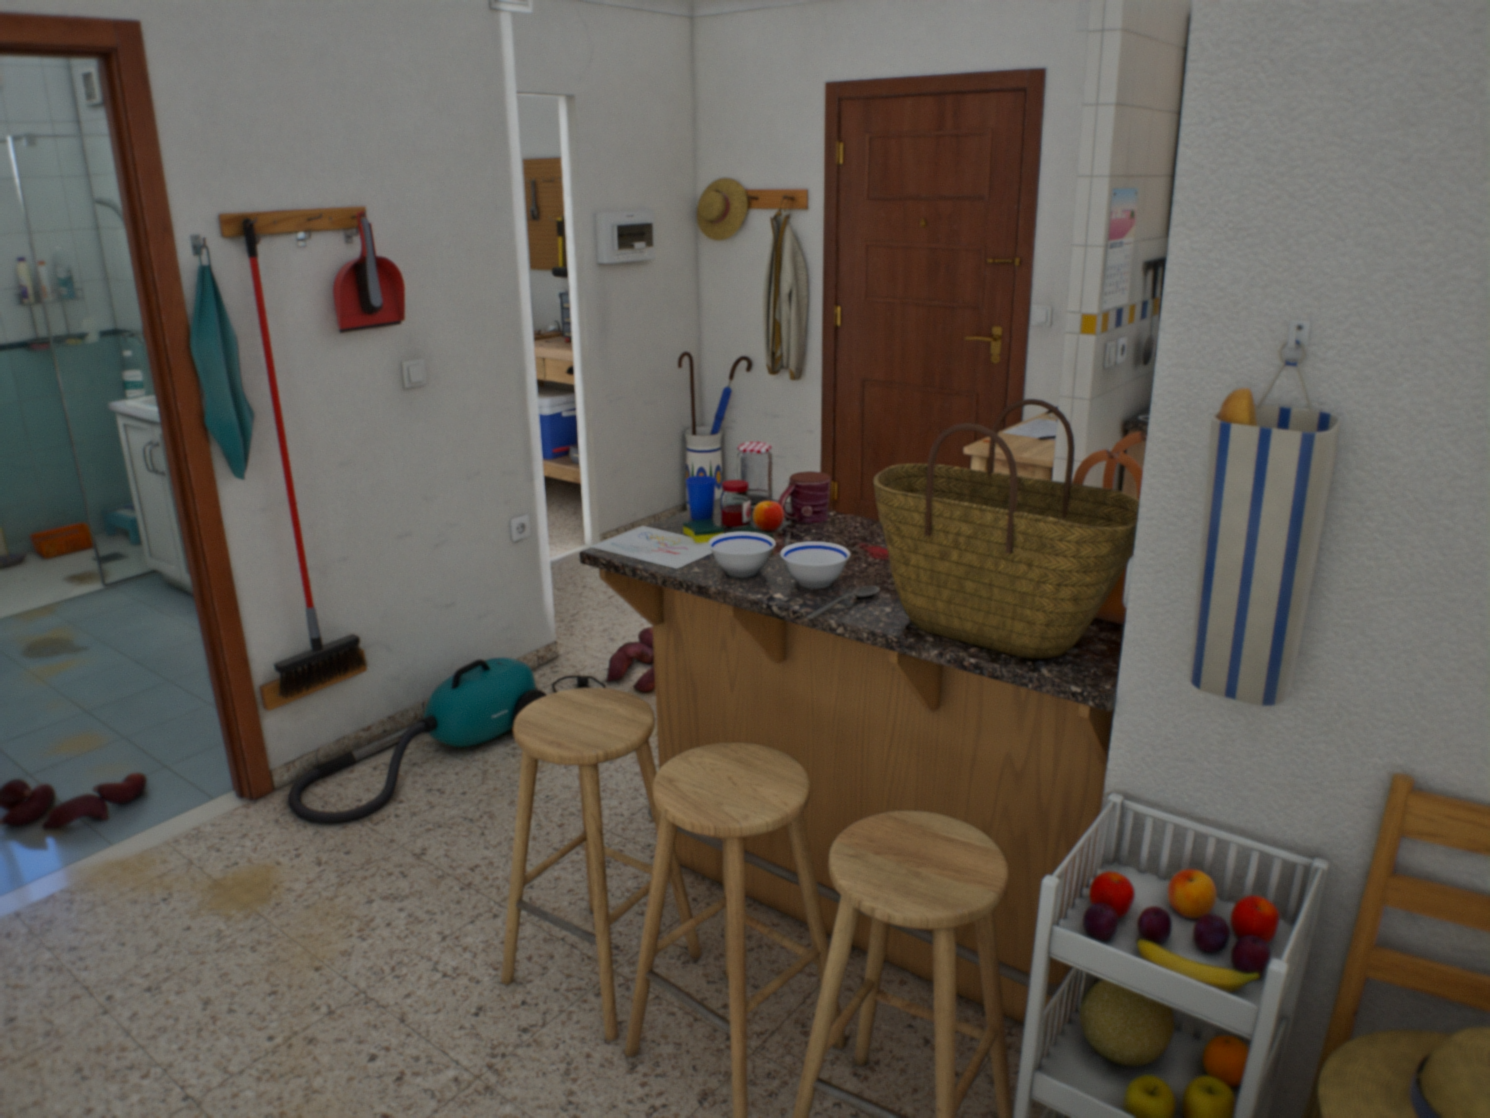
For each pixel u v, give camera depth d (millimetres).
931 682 2099
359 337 3106
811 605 2068
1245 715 1585
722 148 5079
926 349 4716
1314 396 1407
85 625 4395
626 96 4749
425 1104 2075
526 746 2128
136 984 2391
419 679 3538
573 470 5725
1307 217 1352
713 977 2409
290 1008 2324
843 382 5031
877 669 2230
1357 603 1444
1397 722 1453
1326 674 1496
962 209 4430
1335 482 1420
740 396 5435
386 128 3033
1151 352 3632
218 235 2717
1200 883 1595
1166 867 1697
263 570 3012
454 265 3318
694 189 5231
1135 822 1748
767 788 1960
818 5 4565
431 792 3160
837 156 4695
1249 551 1403
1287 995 1615
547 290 6079
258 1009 2320
